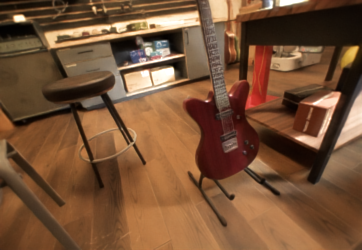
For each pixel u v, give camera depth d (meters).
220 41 2.395
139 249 0.662
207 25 0.577
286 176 0.857
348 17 0.511
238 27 2.975
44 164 1.264
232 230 0.673
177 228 0.711
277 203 0.742
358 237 0.593
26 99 1.943
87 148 0.861
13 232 0.808
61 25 2.071
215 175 0.763
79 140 1.510
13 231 0.812
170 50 2.710
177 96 2.145
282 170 0.893
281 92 1.778
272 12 0.689
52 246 0.722
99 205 0.870
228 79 2.462
